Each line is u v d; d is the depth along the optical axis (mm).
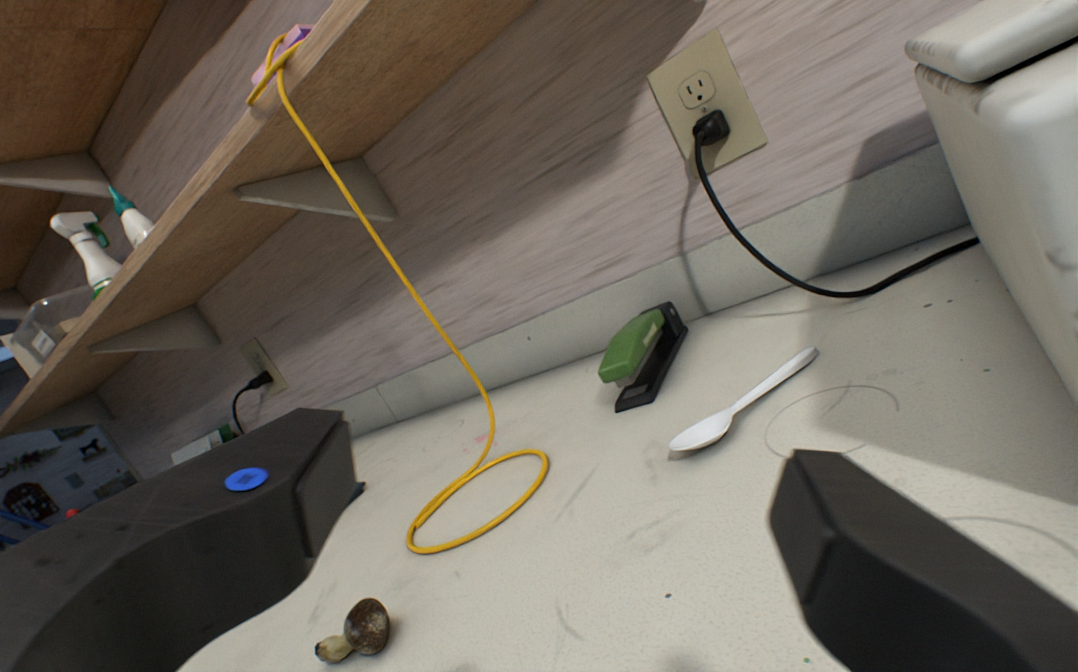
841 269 568
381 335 962
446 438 755
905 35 480
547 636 298
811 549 85
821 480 89
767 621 237
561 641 289
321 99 540
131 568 68
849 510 82
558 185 689
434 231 810
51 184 1059
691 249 636
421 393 955
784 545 95
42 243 1403
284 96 480
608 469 435
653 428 459
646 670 246
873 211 533
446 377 909
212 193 623
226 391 1298
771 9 515
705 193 613
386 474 746
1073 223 165
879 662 78
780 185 575
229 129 914
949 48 220
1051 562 199
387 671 344
